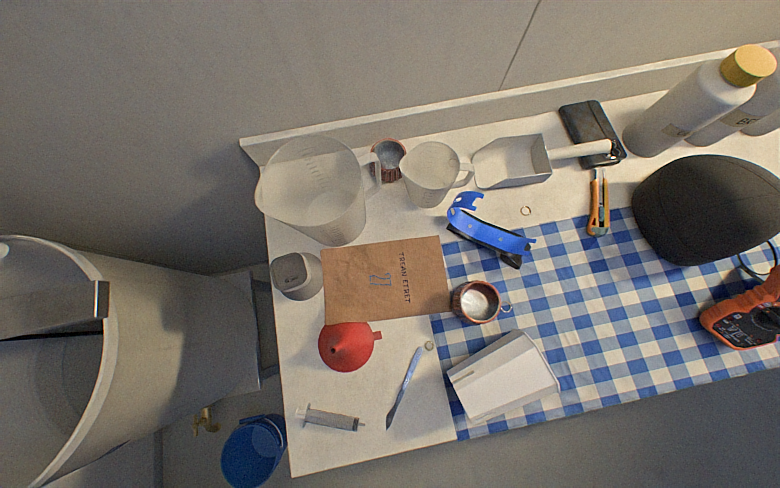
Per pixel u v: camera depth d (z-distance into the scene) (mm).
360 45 420
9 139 451
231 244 1110
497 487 1220
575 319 538
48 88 387
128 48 360
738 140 628
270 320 1396
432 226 586
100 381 501
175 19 340
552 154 562
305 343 533
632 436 1262
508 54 493
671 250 525
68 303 507
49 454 677
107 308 525
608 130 611
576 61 542
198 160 593
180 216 809
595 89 602
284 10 354
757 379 1314
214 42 374
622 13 460
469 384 437
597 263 563
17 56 343
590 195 600
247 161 630
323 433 496
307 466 485
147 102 438
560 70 557
